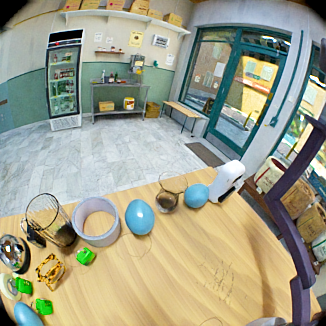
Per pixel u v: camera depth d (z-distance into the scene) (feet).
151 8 4.254
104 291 0.448
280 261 0.694
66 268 0.464
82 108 7.466
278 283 0.524
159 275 0.602
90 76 6.297
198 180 1.332
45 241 0.512
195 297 0.512
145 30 5.569
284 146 18.305
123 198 0.972
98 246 0.629
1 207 1.826
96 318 0.296
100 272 0.529
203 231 0.894
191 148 7.284
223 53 26.930
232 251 0.785
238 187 5.586
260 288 0.526
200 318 0.395
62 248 0.544
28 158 3.826
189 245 0.791
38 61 3.361
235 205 1.162
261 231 0.954
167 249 0.744
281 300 0.379
